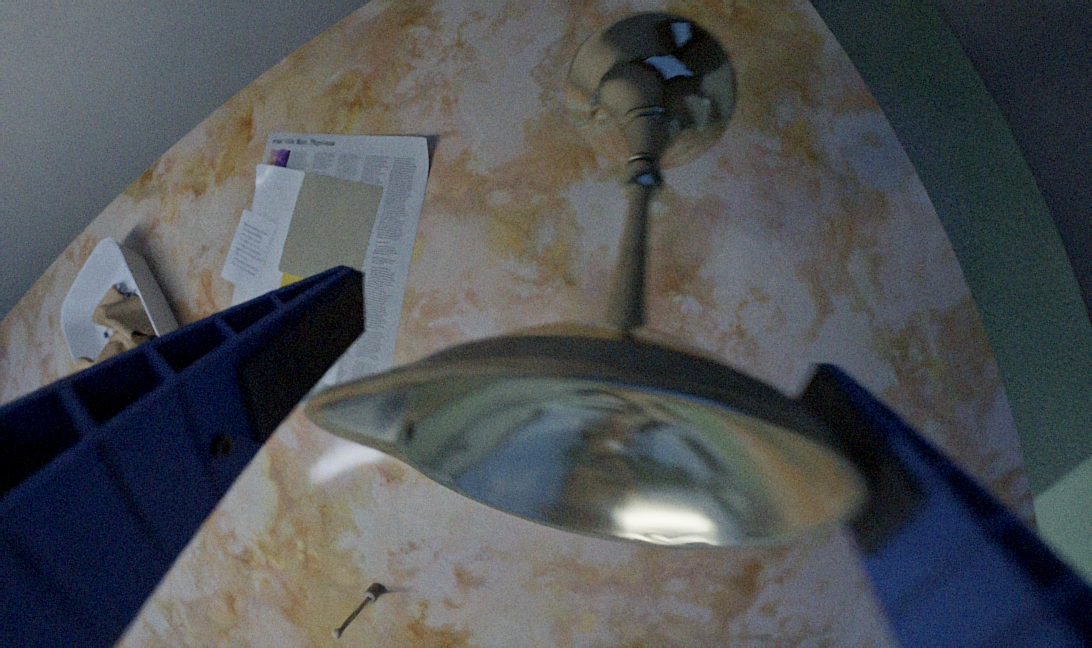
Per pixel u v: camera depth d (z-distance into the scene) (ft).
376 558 1.732
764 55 1.512
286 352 0.172
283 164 1.874
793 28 1.490
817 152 1.469
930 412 1.355
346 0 2.472
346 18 1.853
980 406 1.310
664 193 1.573
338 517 1.769
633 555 1.546
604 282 1.603
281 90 1.901
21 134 1.941
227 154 1.948
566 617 1.580
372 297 1.763
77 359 1.885
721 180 1.536
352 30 1.842
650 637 1.517
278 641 1.825
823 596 1.399
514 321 1.657
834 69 1.458
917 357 1.374
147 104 2.381
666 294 1.561
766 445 0.210
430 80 1.756
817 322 1.456
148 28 1.909
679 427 0.263
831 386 0.205
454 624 1.662
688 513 0.274
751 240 1.511
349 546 1.757
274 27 2.397
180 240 1.988
